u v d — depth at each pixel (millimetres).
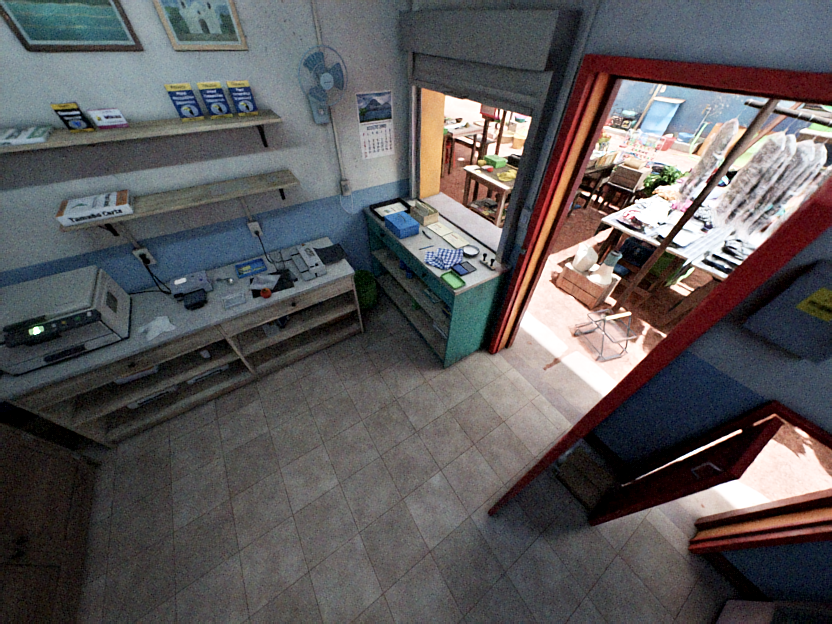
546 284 3299
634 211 2815
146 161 1629
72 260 1709
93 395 1862
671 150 6944
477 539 1659
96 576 1527
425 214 2327
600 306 3054
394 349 2602
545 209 1596
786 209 4185
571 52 1227
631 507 1384
